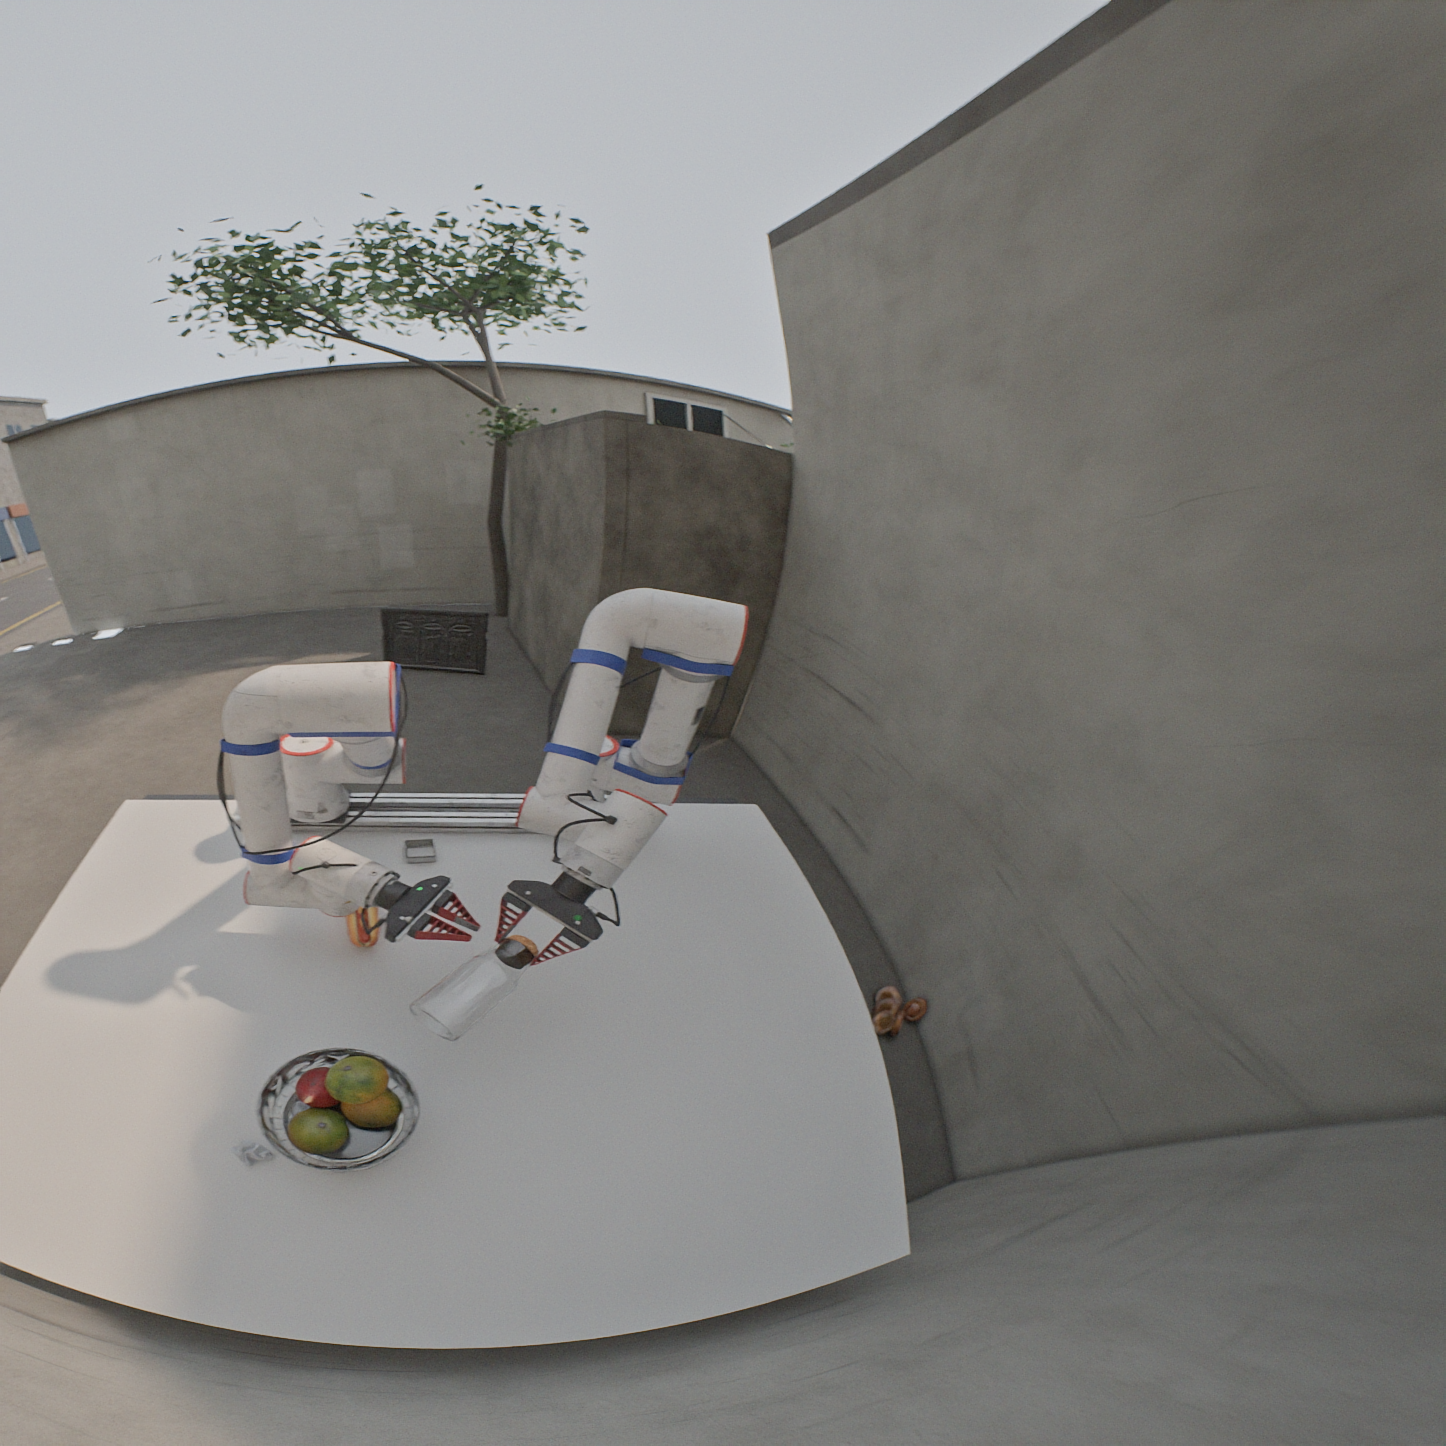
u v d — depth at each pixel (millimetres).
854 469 972
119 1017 861
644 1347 265
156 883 1148
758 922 821
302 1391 253
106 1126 679
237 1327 374
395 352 2880
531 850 1093
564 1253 421
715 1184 443
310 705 667
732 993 715
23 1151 634
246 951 965
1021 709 615
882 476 845
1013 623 557
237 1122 679
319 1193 568
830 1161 386
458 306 2836
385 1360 372
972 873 867
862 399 666
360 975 891
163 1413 162
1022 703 606
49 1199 560
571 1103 628
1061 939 424
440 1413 179
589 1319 306
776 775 2162
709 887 921
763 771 2282
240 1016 846
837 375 685
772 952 758
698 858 991
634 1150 537
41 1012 878
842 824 1645
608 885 603
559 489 2319
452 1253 459
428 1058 738
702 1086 592
